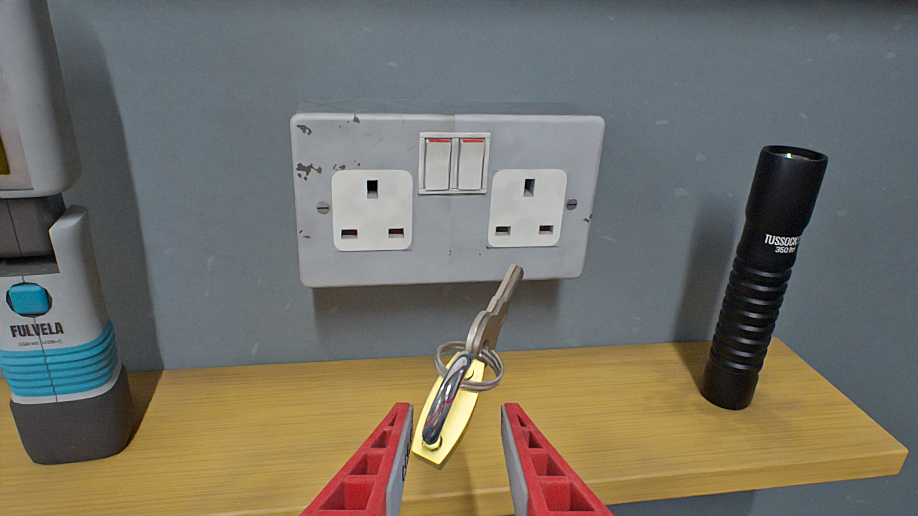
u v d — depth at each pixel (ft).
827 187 1.250
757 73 1.120
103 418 0.926
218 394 1.115
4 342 0.847
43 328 0.845
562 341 1.308
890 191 1.279
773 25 1.086
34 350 0.856
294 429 1.041
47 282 0.821
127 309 1.118
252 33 0.957
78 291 0.847
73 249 0.826
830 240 1.308
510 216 0.992
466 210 0.979
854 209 1.284
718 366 1.130
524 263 1.037
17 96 0.720
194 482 0.925
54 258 0.860
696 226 1.239
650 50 1.070
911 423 1.606
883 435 1.094
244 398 1.109
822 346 1.436
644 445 1.044
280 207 1.083
